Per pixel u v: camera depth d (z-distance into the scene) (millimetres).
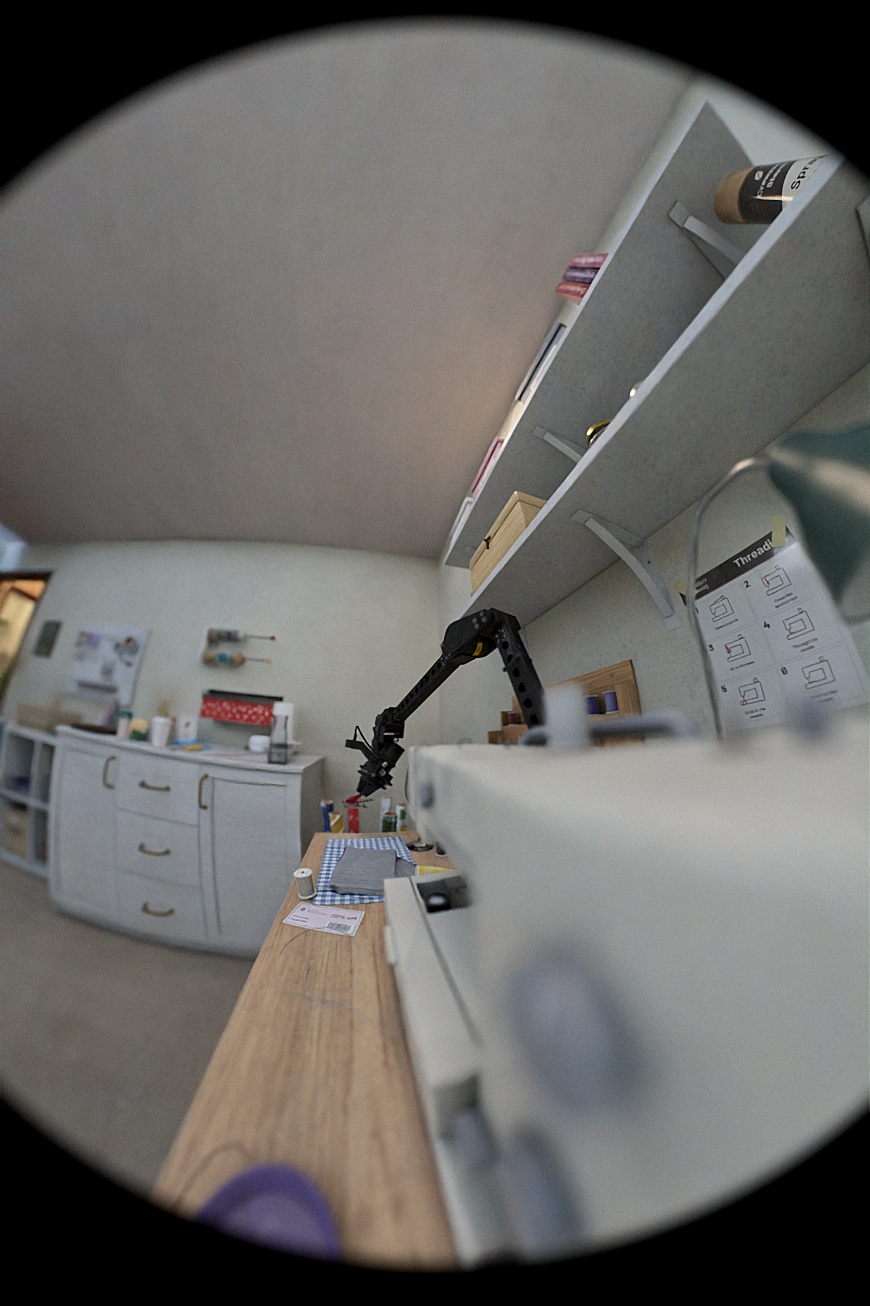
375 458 1199
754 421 152
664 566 369
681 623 339
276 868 705
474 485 742
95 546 1223
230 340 515
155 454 850
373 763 668
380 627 1763
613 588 486
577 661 583
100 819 504
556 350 301
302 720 1422
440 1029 72
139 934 394
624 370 304
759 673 216
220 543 1608
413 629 1827
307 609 1656
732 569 254
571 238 279
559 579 552
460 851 134
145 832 566
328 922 247
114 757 608
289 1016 97
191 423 780
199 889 564
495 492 649
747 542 228
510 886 65
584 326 247
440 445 1144
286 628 1572
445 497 1486
